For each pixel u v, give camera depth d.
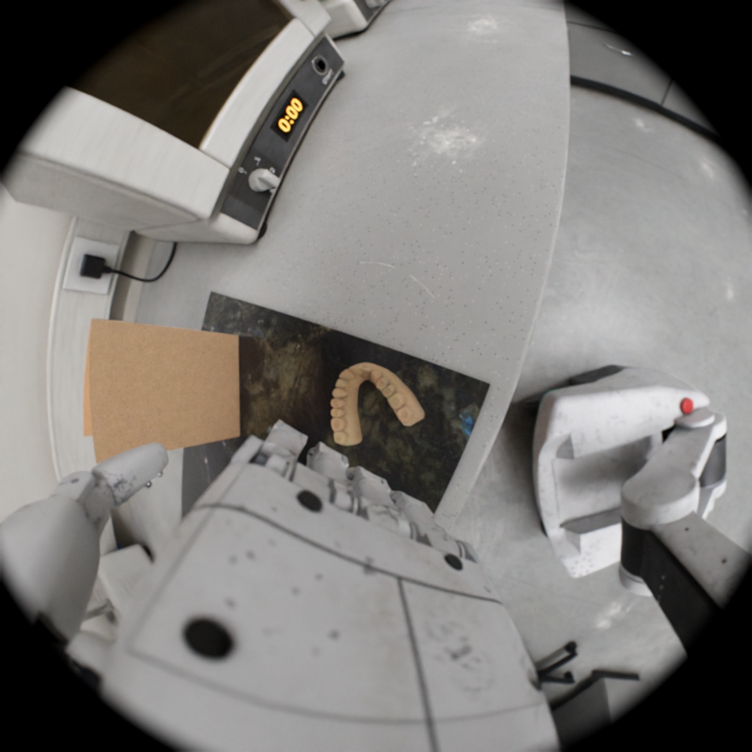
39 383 0.266
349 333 0.220
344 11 0.168
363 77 0.215
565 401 0.578
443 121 0.182
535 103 0.146
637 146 0.635
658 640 0.518
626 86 0.487
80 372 0.318
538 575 0.883
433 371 0.190
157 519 0.400
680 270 0.637
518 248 0.166
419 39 0.183
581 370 0.855
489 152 0.169
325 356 0.226
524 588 0.902
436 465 0.189
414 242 0.197
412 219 0.197
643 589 0.247
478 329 0.180
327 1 0.156
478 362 0.180
